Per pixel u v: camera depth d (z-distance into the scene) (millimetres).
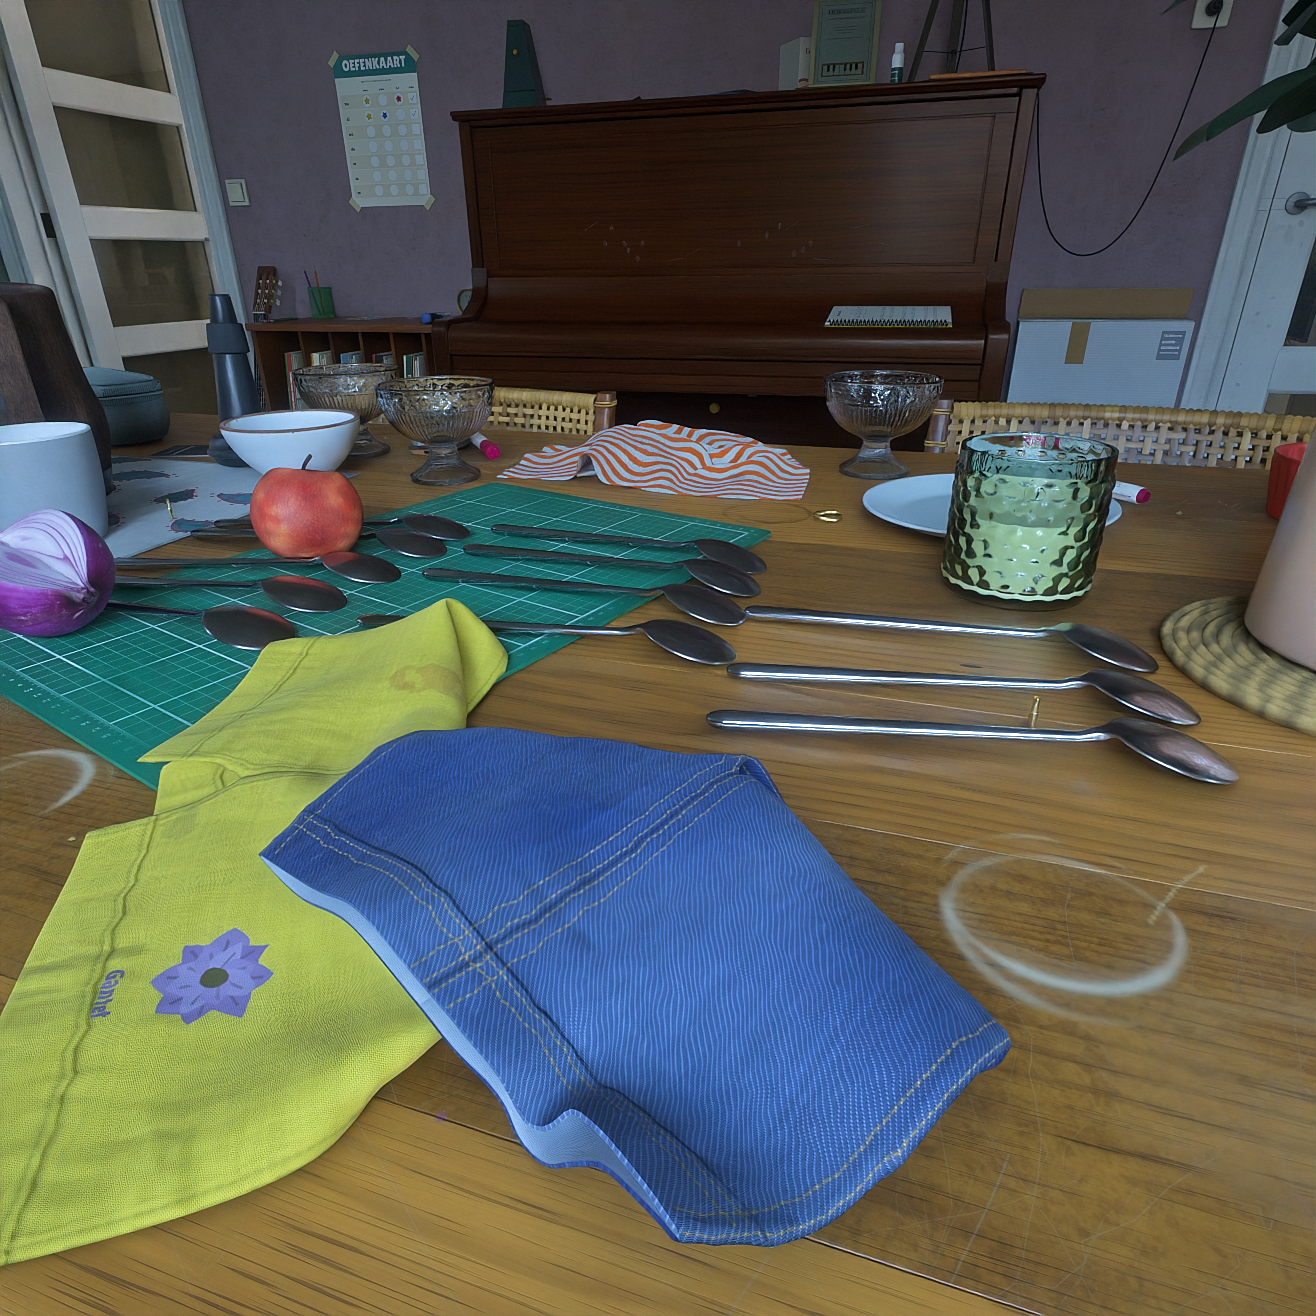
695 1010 225
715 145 2169
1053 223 2356
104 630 486
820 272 2224
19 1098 214
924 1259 179
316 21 2666
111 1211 188
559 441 995
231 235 3048
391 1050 210
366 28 2635
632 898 255
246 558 573
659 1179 173
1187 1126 206
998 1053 202
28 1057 224
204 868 284
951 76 1963
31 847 310
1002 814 321
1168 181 2248
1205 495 737
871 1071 197
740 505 727
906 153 2063
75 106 3401
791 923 234
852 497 747
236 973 249
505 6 2504
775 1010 217
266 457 776
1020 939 263
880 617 471
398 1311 172
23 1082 218
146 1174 194
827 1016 210
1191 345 2387
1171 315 2352
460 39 2574
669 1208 166
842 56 2100
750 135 2138
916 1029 202
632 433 874
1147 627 480
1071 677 394
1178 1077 218
